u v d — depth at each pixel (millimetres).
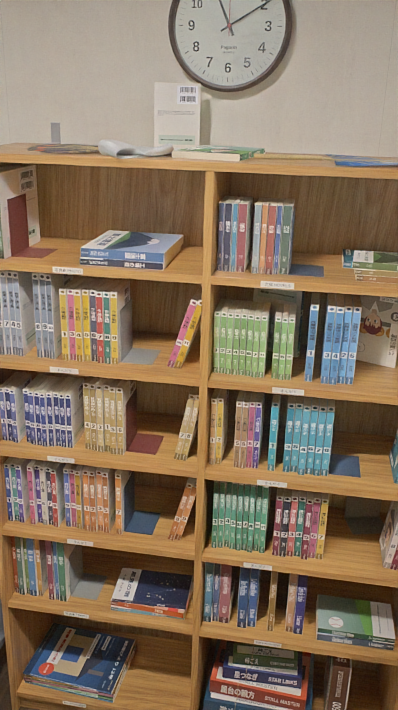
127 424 1668
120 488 1710
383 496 1542
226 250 1454
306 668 1944
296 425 1569
